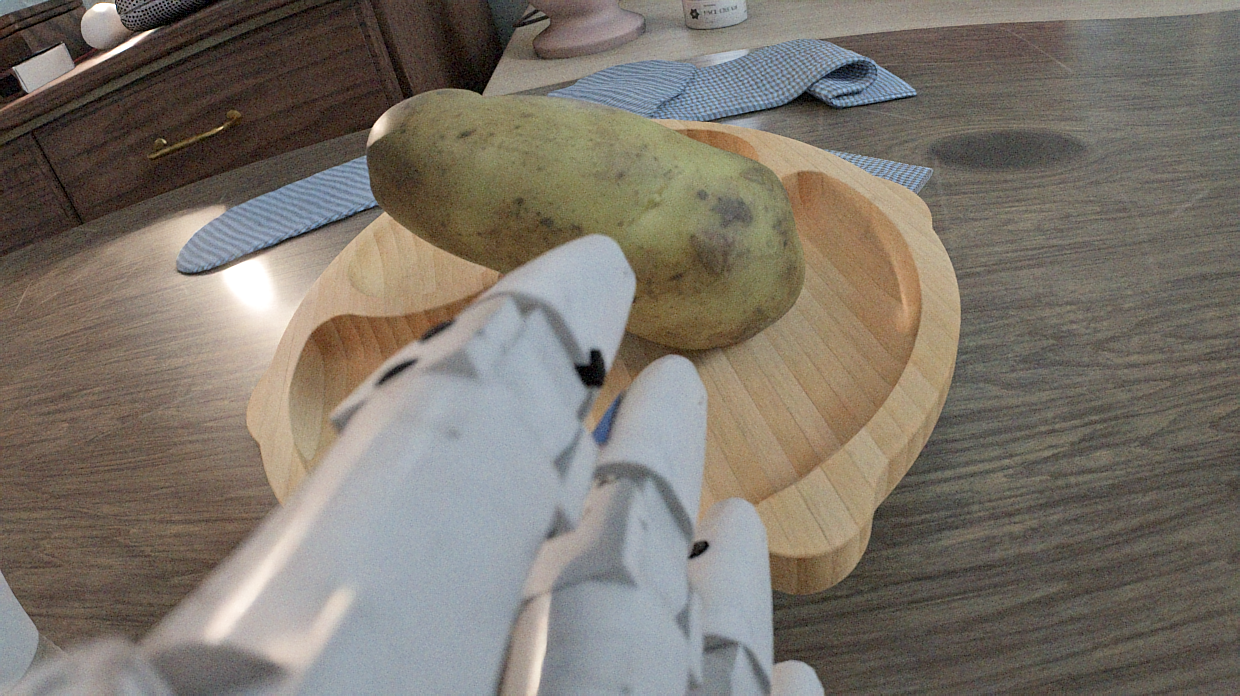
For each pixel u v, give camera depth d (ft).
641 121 0.473
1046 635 0.454
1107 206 0.837
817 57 1.268
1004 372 0.662
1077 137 0.993
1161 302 0.679
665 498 0.228
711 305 0.484
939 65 1.306
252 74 1.976
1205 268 0.702
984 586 0.500
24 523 0.793
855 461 0.413
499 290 0.199
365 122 2.100
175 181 2.200
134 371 1.035
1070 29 1.395
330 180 1.430
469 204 0.445
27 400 1.062
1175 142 0.934
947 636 0.478
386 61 1.998
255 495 0.749
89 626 0.635
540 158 0.431
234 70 1.963
